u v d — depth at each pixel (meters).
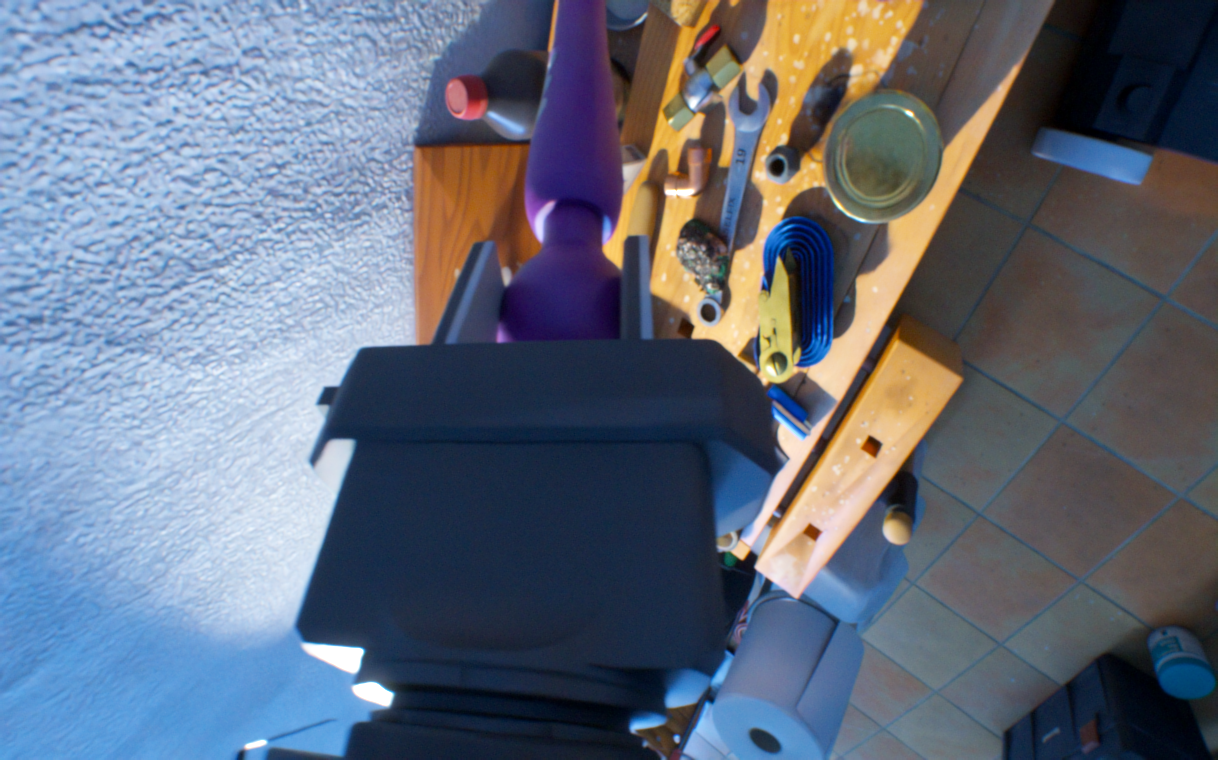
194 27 0.286
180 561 0.459
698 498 0.091
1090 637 1.160
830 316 0.462
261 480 0.509
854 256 0.443
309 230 0.432
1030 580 1.211
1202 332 0.822
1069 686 1.219
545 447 0.099
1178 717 0.998
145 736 0.501
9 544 0.310
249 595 0.563
